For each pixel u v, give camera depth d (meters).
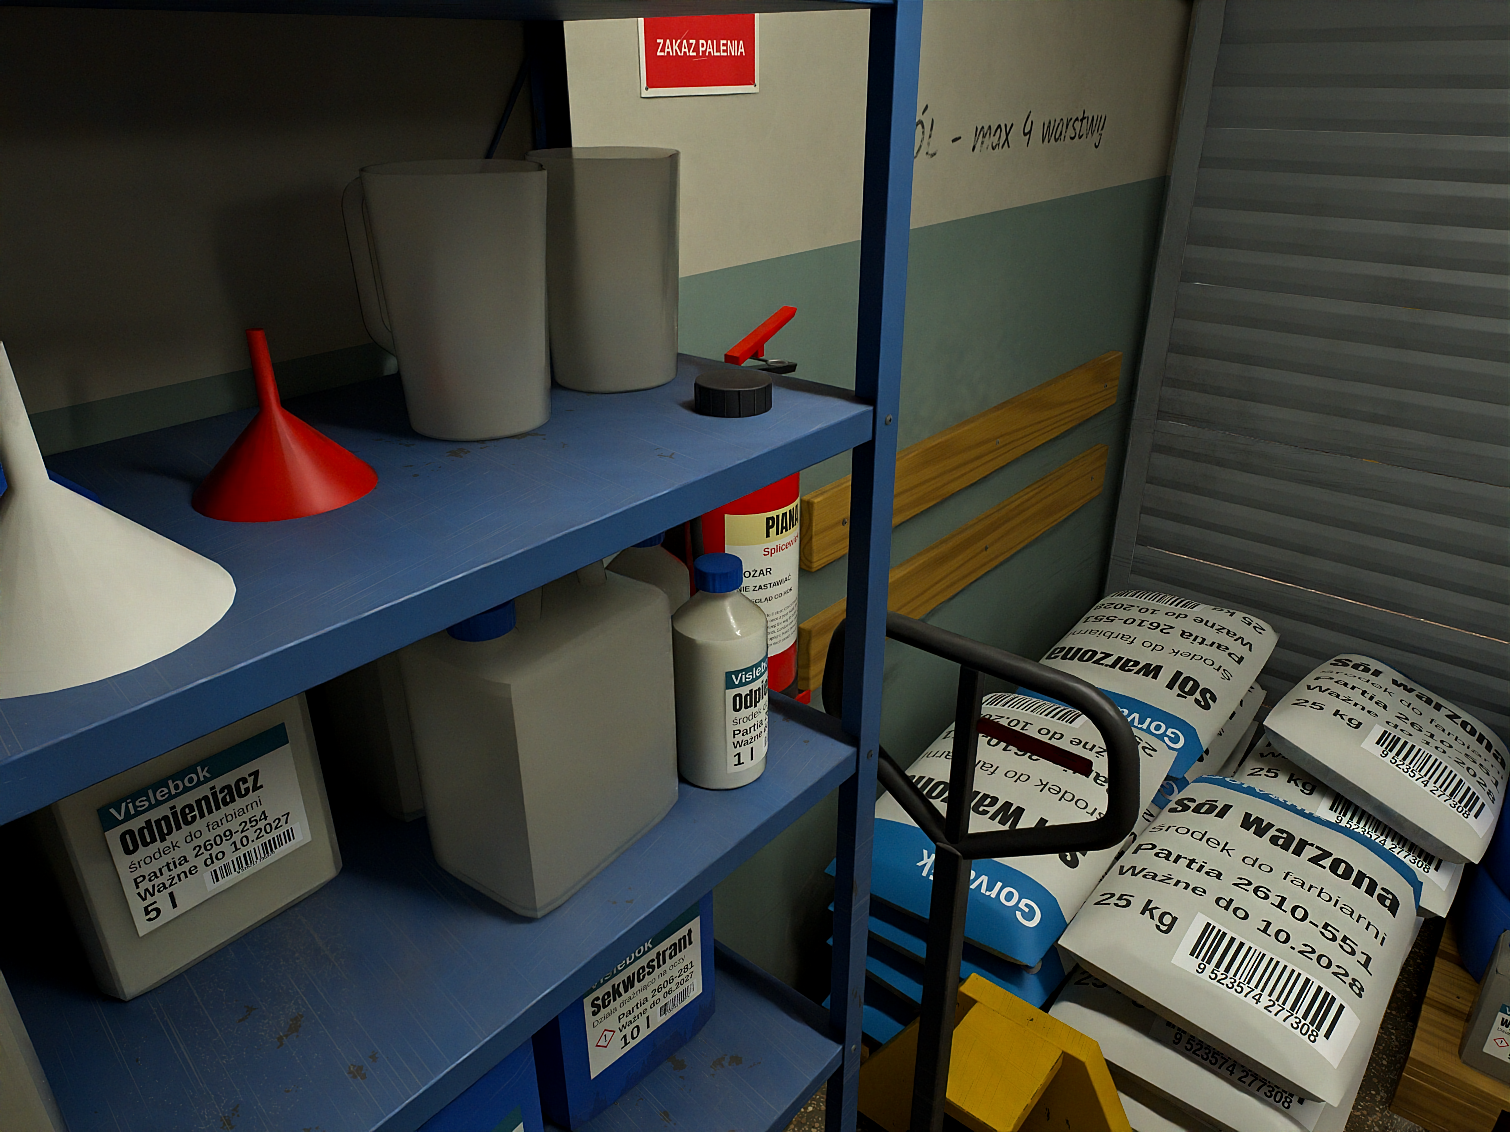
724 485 0.769
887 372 0.889
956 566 2.018
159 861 0.746
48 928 0.834
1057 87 1.859
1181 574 2.576
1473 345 2.054
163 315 0.838
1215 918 1.502
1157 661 2.173
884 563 0.977
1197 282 2.357
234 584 0.595
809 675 1.713
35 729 0.466
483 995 0.772
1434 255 2.053
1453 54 1.940
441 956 0.806
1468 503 2.140
